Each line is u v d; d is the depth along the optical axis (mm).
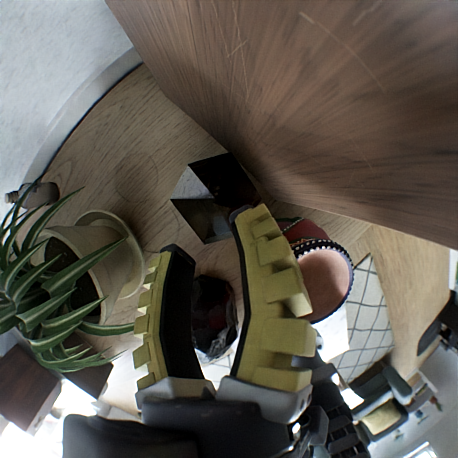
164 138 220
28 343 150
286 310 51
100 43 115
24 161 158
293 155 91
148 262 255
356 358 1238
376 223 70
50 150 186
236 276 269
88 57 122
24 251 79
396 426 728
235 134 139
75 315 90
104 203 231
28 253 75
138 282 239
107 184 225
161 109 210
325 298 170
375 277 1026
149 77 196
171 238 250
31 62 63
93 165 217
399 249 1014
